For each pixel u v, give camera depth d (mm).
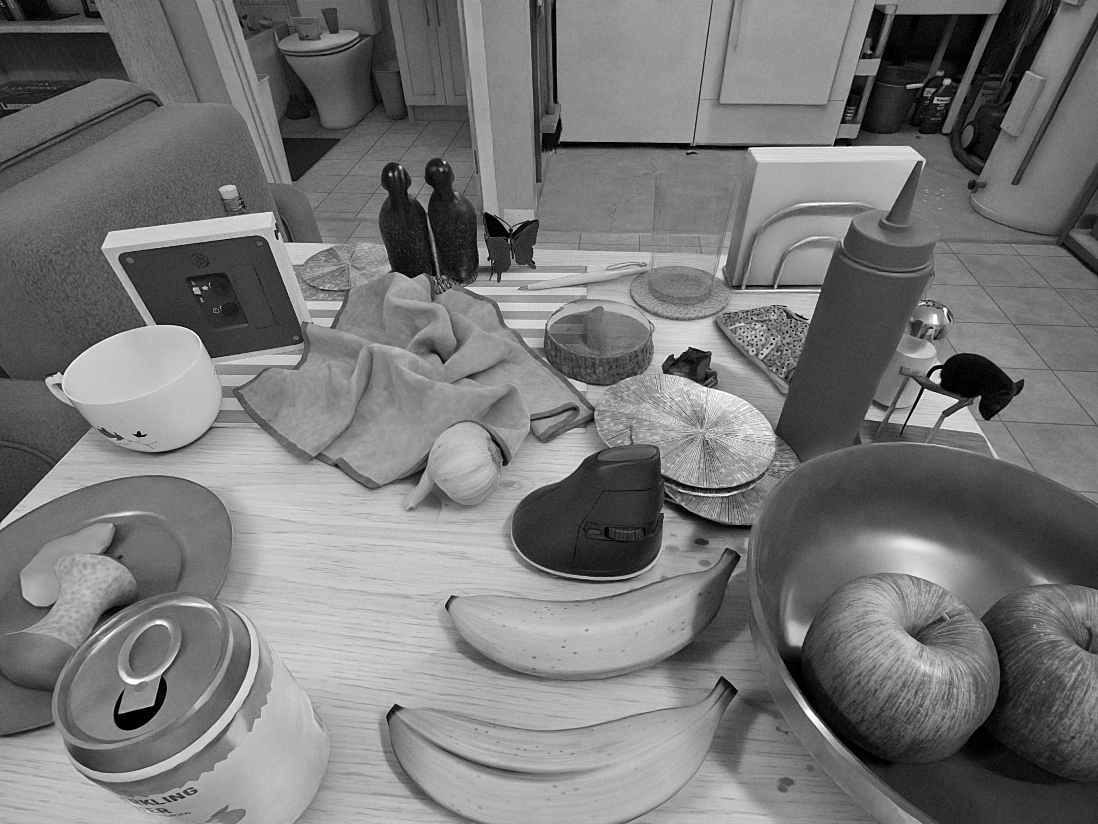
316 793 282
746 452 410
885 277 323
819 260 584
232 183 985
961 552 348
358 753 295
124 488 408
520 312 581
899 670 237
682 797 278
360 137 3229
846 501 356
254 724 217
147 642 214
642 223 2393
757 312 547
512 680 320
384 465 428
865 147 542
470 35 1920
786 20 2565
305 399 476
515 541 368
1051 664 240
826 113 2822
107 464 443
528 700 312
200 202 914
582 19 2654
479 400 431
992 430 1495
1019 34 2805
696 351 503
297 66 3028
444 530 393
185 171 879
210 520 387
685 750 262
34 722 295
